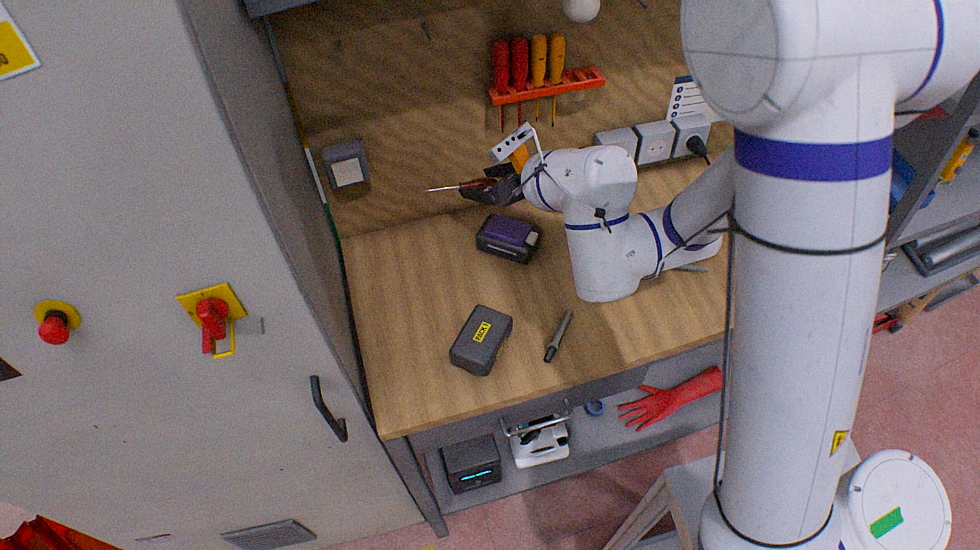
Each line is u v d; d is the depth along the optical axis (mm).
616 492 1748
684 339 1051
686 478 881
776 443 430
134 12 354
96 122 409
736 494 491
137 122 426
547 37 977
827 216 335
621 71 1086
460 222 1239
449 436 1055
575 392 1070
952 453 1724
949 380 1907
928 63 304
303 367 791
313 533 1421
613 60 1059
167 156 464
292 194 761
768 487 453
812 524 465
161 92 415
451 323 1085
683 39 370
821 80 290
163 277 573
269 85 749
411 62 938
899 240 1119
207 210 527
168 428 811
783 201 349
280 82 871
